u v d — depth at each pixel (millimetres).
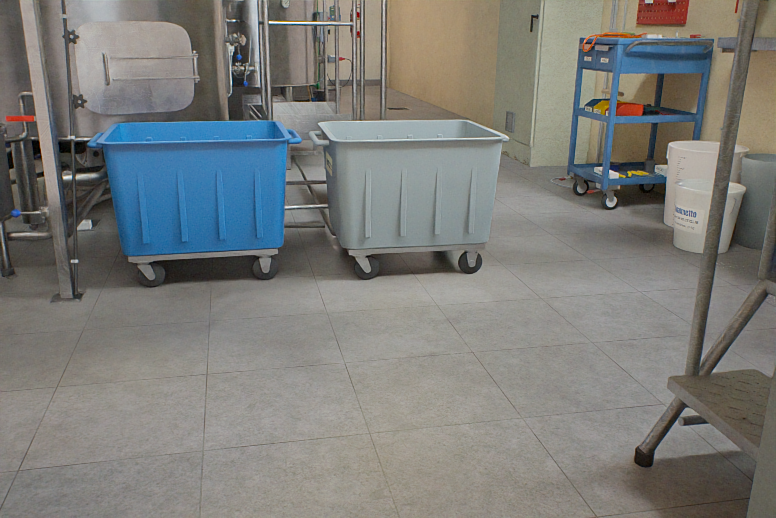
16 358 2180
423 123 3204
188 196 2655
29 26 2350
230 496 1555
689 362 1624
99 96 2982
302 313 2535
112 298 2655
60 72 3011
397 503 1537
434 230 2818
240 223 2734
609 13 4898
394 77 11251
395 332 2386
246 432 1796
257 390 2001
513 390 2016
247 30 6230
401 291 2753
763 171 3207
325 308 2581
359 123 3151
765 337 2382
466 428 1824
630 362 2193
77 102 2912
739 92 1438
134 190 2605
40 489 1575
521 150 5353
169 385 2025
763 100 3542
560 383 2059
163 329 2392
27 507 1518
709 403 1513
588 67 4008
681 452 1734
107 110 3016
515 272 2979
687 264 3102
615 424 1851
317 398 1962
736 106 1446
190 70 3149
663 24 4307
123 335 2344
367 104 9140
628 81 4708
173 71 3104
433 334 2374
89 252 3179
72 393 1978
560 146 5211
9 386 2014
